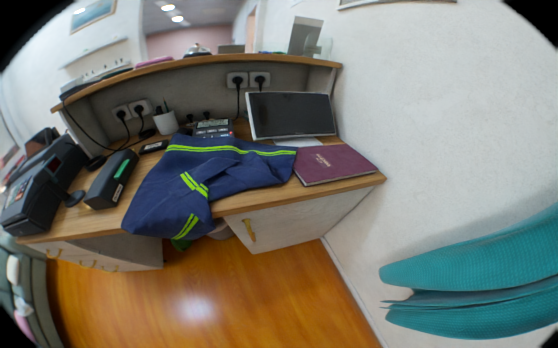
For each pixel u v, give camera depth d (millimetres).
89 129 298
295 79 521
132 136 476
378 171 407
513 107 70
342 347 446
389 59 229
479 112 135
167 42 1835
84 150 297
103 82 164
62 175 217
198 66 358
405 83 240
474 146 172
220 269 774
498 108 98
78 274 437
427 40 116
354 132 471
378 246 496
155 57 2113
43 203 132
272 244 696
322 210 471
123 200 260
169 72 334
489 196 163
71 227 175
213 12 1107
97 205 215
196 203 267
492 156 144
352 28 231
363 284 612
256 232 472
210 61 259
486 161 158
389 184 406
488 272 102
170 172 332
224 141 383
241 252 868
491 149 142
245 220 359
